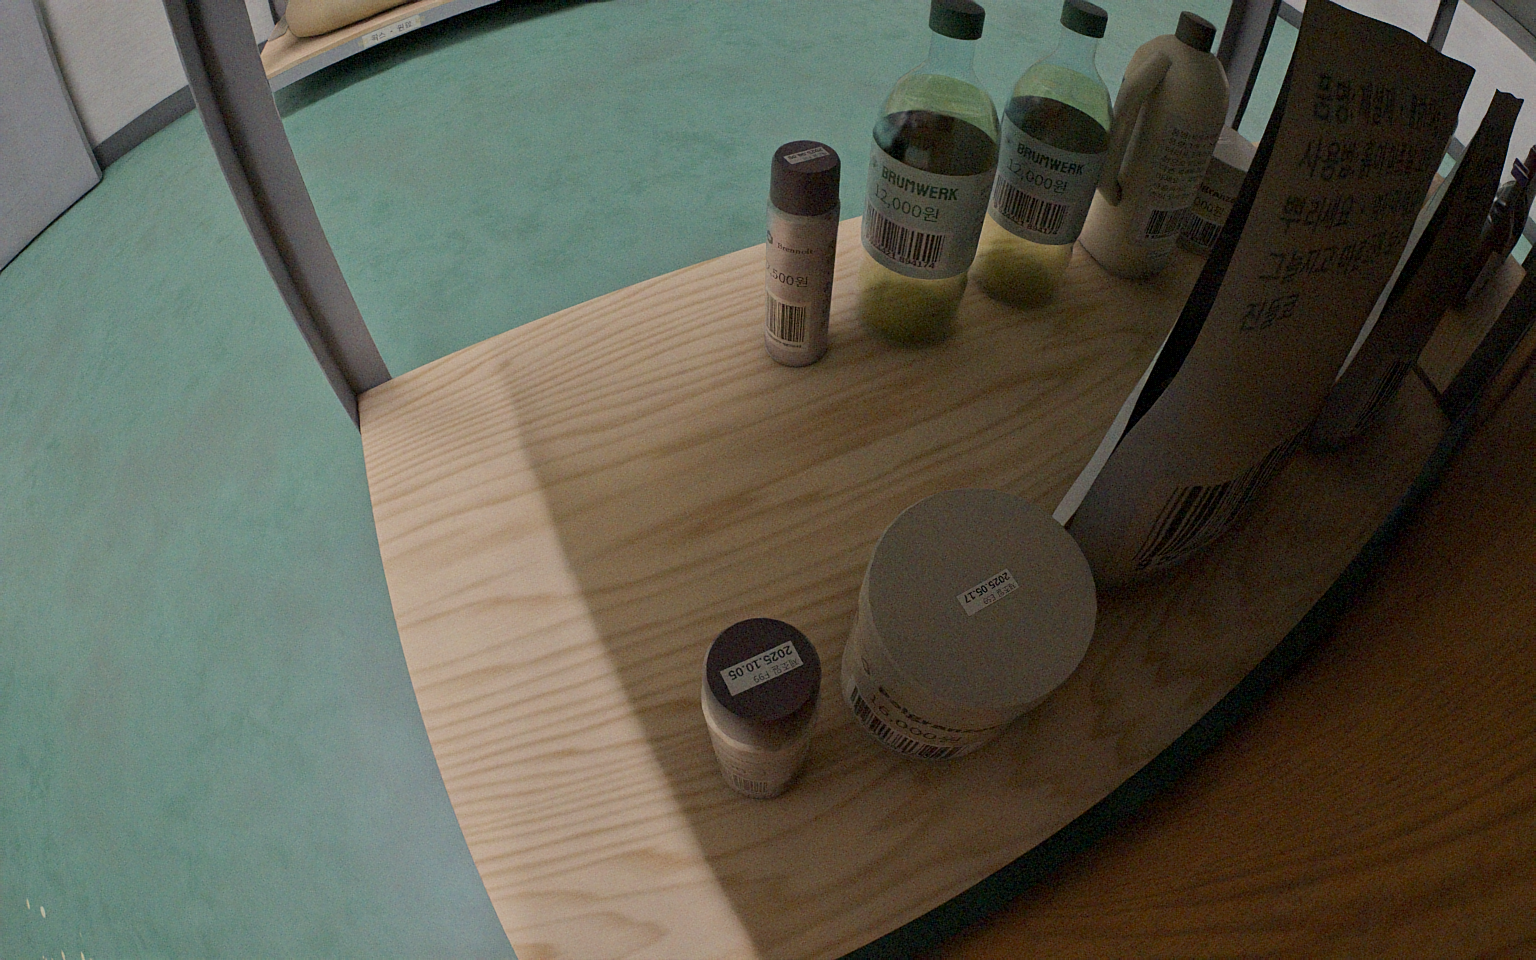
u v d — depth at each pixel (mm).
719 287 577
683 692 400
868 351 543
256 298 757
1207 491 342
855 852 350
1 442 618
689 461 486
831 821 360
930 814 361
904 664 292
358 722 484
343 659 513
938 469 486
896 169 422
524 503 465
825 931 324
